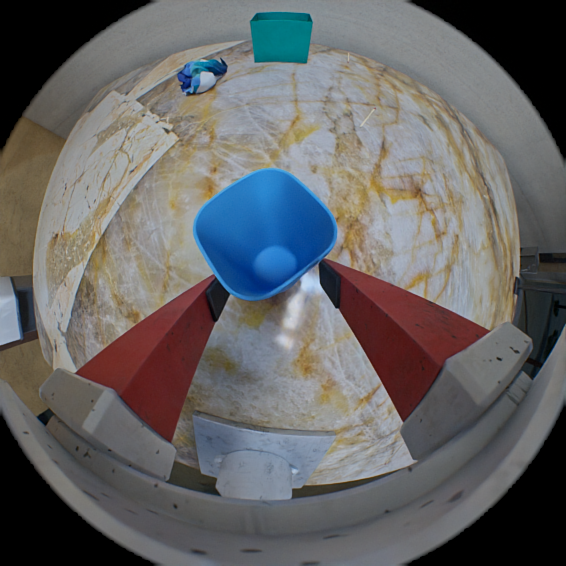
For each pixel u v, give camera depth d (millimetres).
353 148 230
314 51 203
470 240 241
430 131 223
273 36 126
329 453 269
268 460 230
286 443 246
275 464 227
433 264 244
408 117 222
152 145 224
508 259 245
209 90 215
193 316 60
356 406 259
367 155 231
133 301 243
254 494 151
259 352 250
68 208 225
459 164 228
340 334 249
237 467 209
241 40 207
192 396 255
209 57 200
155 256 239
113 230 234
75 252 234
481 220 238
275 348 250
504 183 227
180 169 230
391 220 239
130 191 230
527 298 1055
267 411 258
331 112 224
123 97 200
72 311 243
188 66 157
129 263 239
